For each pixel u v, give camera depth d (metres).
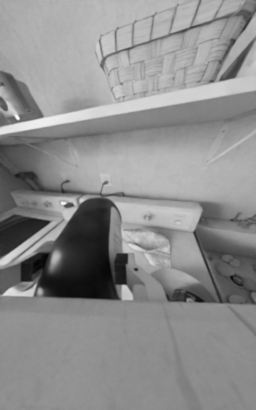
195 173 0.481
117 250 0.093
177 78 0.169
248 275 0.572
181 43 0.143
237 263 0.595
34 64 0.354
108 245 0.082
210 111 0.215
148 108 0.168
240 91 0.134
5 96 0.278
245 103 0.179
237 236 0.562
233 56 0.253
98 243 0.077
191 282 0.315
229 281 0.554
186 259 0.401
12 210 0.846
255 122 0.321
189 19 0.127
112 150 0.503
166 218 0.521
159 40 0.144
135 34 0.142
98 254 0.071
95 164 0.588
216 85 0.135
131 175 0.580
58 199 0.695
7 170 0.838
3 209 0.848
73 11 0.264
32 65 0.357
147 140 0.433
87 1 0.250
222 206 0.574
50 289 0.055
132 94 0.195
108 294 0.060
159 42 0.145
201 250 0.474
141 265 0.394
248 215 0.574
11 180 0.870
